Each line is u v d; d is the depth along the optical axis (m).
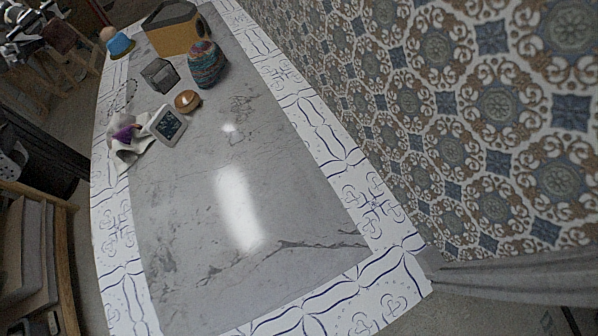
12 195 0.976
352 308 0.337
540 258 0.147
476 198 0.223
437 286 0.321
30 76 1.338
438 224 0.317
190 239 0.391
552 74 0.099
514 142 0.152
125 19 2.633
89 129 1.565
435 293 0.992
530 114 0.128
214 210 0.416
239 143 0.482
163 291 0.346
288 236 0.393
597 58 0.067
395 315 0.327
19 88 1.397
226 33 0.695
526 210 0.161
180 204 0.422
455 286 0.272
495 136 0.169
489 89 0.155
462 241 0.275
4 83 1.204
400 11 0.198
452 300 0.967
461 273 0.252
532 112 0.126
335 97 0.459
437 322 0.925
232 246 0.386
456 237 0.285
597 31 0.060
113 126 0.445
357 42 0.296
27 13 0.232
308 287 0.354
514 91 0.133
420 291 0.342
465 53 0.159
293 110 0.520
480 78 0.158
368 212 0.410
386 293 0.345
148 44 0.718
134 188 0.440
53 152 0.456
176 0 0.610
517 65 0.121
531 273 0.141
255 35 0.678
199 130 0.503
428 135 0.260
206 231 0.398
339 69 0.384
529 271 0.145
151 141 0.496
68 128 1.600
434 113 0.233
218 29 0.714
